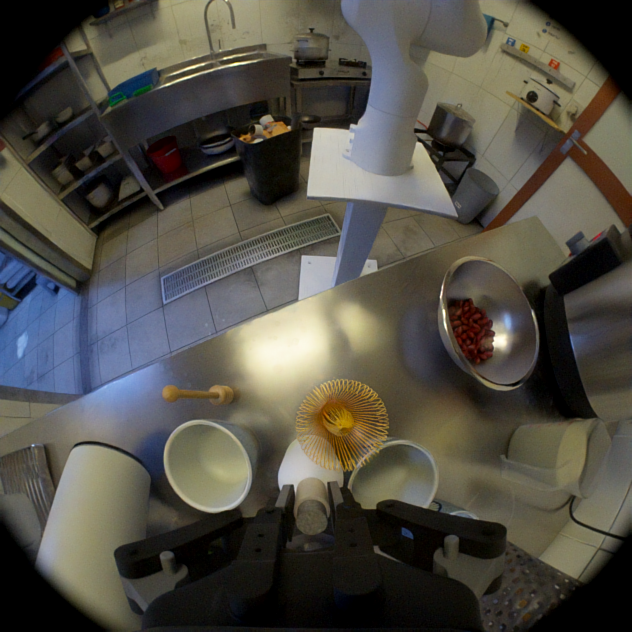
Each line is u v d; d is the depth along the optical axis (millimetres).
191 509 171
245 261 1218
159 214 1350
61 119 485
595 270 160
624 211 370
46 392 558
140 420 200
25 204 512
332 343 247
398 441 155
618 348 120
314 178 406
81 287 1117
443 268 291
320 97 1485
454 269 213
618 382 119
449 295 253
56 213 798
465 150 1177
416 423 219
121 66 545
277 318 253
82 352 962
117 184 1299
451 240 1370
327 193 391
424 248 1321
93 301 1086
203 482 161
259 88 891
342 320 256
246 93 891
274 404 221
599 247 144
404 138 345
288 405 222
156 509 164
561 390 216
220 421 170
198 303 1120
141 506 124
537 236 350
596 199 498
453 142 1086
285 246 1337
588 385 166
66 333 990
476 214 1324
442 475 197
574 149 480
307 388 229
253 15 632
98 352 976
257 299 1143
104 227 1317
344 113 1725
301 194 1430
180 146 1385
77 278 1069
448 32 131
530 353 191
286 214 1356
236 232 1292
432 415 222
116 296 1108
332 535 172
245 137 977
